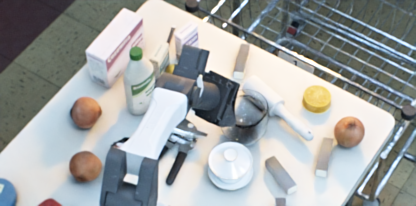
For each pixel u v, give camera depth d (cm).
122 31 212.3
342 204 200.9
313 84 219.5
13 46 335.5
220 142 208.5
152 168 149.8
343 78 239.6
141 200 151.8
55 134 208.1
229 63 222.3
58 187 199.8
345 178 204.1
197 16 347.3
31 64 330.7
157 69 212.2
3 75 327.3
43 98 321.7
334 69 334.4
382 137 211.1
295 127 207.6
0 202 193.2
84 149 205.9
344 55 338.6
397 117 322.7
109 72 212.0
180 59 171.5
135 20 214.5
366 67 335.7
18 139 206.9
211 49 224.7
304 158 206.8
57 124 209.7
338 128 204.7
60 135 208.0
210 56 223.4
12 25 341.7
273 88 218.3
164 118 159.1
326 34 344.4
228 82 181.3
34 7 347.5
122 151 151.5
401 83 331.9
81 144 206.7
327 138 207.2
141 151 152.4
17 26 341.5
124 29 212.7
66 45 336.6
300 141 209.5
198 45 222.7
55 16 345.0
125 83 202.6
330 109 215.2
